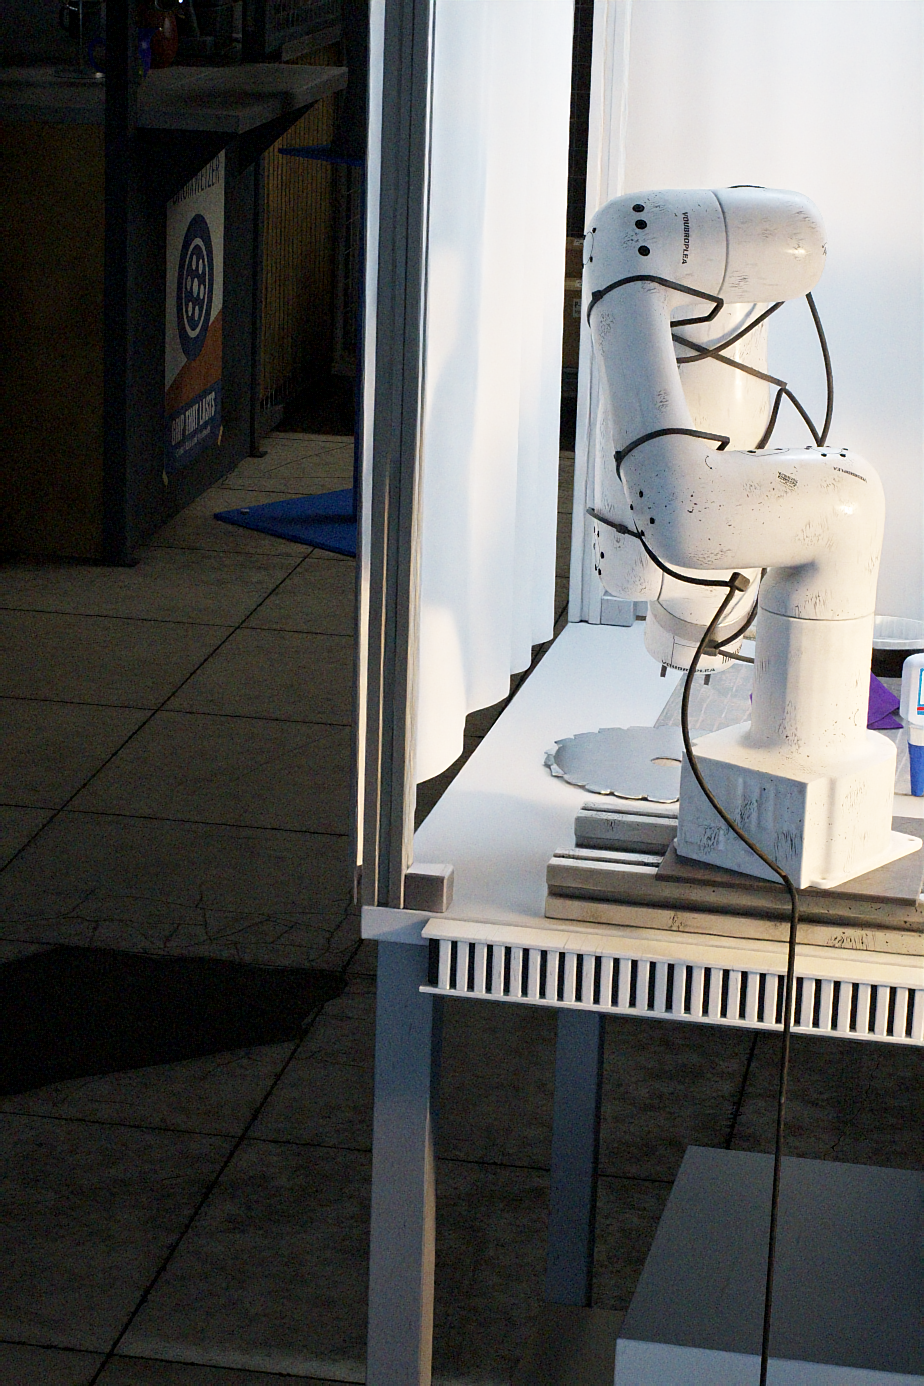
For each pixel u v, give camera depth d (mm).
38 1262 3798
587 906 2284
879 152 2947
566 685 2862
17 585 6784
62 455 6985
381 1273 2391
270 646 6396
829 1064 4454
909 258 2960
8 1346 3598
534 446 2852
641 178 2992
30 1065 4368
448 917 2294
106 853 5189
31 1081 4317
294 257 8565
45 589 6761
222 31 8027
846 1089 4372
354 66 7096
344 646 6414
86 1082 4310
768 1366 2576
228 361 7770
